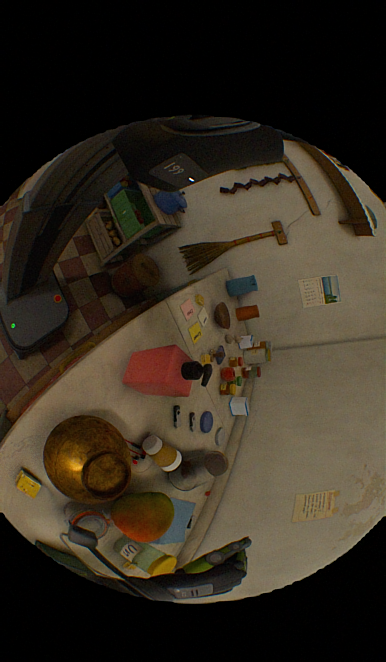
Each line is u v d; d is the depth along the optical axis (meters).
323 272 0.846
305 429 0.688
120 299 1.309
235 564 0.074
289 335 1.241
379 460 0.308
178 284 1.352
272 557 0.235
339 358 0.936
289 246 0.853
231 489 0.596
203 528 0.449
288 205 0.663
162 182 0.149
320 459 0.522
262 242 0.914
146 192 0.670
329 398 0.751
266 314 1.224
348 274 0.750
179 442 0.480
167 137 0.053
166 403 0.454
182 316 0.563
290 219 0.727
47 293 0.602
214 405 0.709
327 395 0.773
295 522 0.342
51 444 0.142
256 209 0.774
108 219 1.018
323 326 1.067
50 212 0.184
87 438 0.169
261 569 0.193
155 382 0.286
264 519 0.416
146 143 0.061
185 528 0.418
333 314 0.976
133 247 1.205
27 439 0.151
